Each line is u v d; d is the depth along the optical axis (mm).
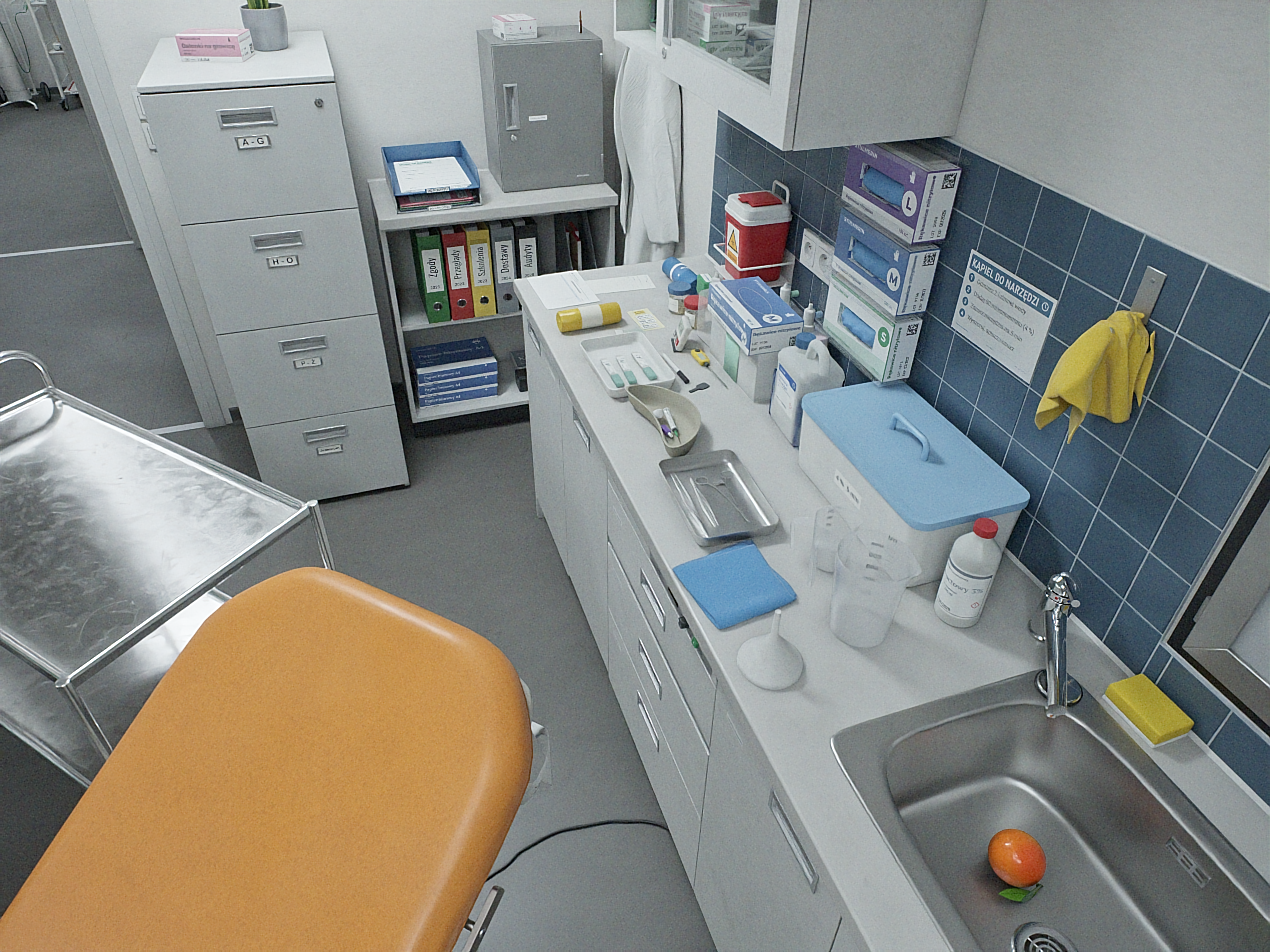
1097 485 1292
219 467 1878
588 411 1863
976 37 1362
